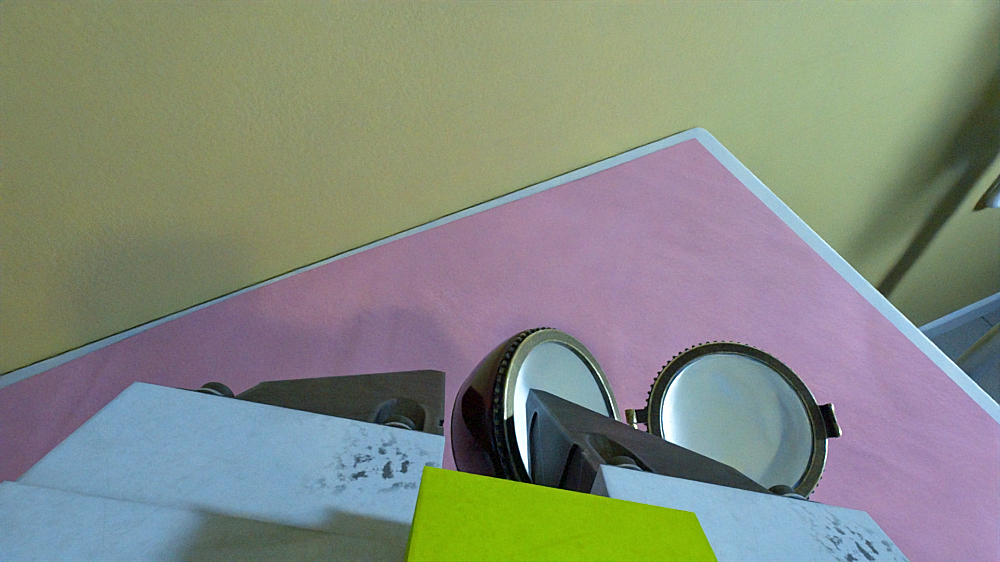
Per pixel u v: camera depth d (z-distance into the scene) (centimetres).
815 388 25.2
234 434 6.7
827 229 56.7
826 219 55.0
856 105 42.8
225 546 5.1
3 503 5.0
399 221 34.3
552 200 34.6
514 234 33.2
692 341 27.4
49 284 28.6
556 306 29.6
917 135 49.5
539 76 30.2
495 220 34.1
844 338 26.5
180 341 31.2
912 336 26.3
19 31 20.4
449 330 29.5
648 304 29.0
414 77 27.6
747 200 32.6
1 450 28.2
